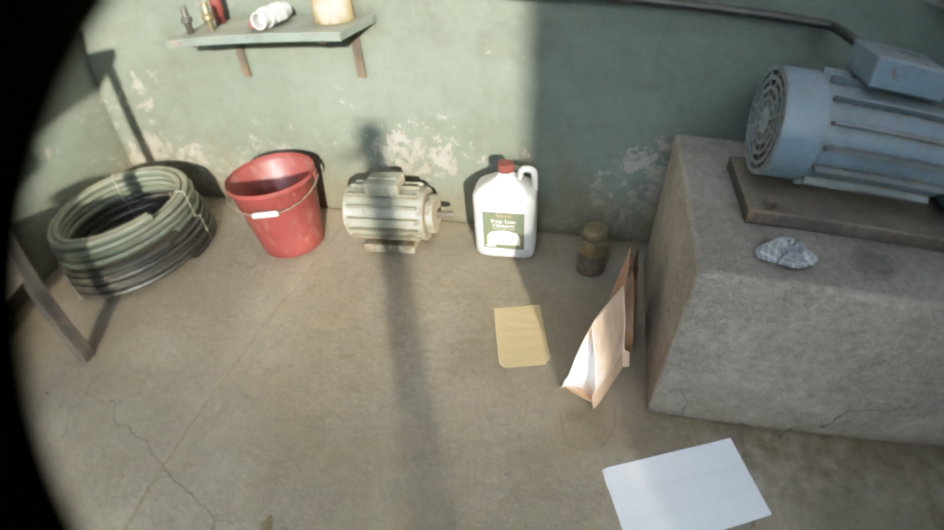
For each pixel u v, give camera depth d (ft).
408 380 3.455
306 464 2.934
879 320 2.310
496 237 4.380
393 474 2.908
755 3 3.102
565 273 4.396
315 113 4.379
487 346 3.711
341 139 4.541
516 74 3.810
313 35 3.202
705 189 2.934
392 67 3.940
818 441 3.089
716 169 3.142
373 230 4.334
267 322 3.872
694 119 3.799
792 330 2.475
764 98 2.592
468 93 3.997
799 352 2.581
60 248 3.608
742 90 3.555
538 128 4.111
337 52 3.915
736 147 3.419
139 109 4.646
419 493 2.821
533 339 3.766
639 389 3.423
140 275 4.009
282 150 4.750
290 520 2.656
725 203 2.814
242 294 4.118
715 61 3.447
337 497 2.781
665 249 3.373
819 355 2.569
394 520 2.691
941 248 2.485
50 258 4.279
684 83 3.612
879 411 2.822
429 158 4.524
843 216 2.572
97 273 3.794
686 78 3.582
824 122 2.231
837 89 2.250
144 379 3.371
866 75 2.167
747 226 2.634
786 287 2.286
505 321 3.912
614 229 4.717
